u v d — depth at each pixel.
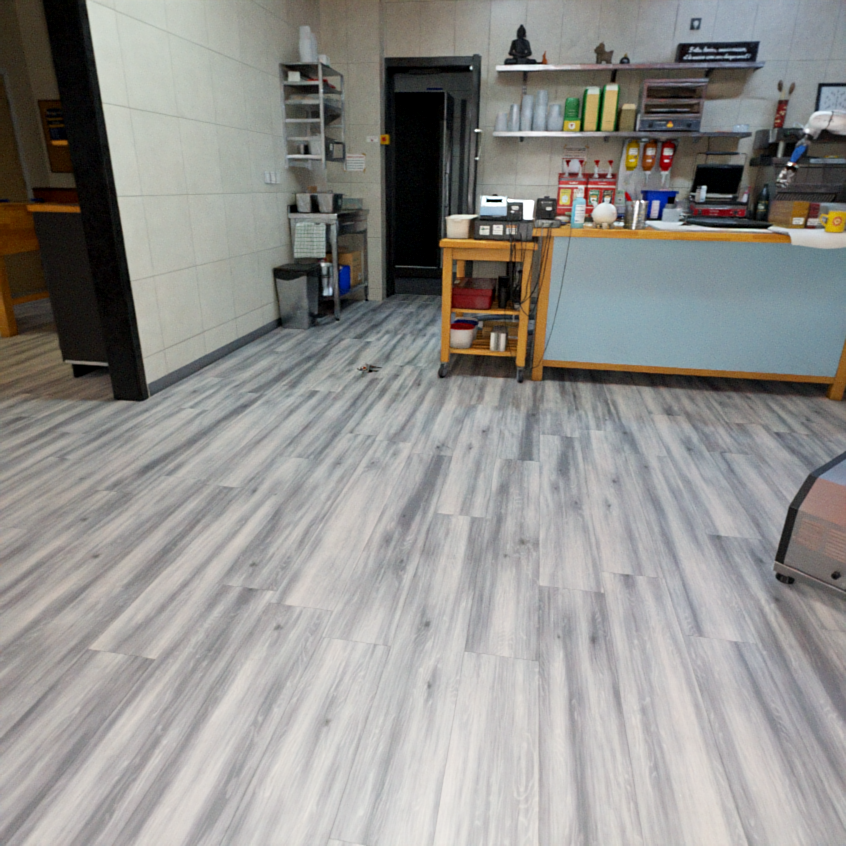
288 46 4.823
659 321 3.528
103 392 3.448
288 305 4.924
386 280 6.363
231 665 1.521
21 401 3.291
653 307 3.506
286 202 5.020
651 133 5.218
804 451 2.815
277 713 1.386
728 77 5.228
